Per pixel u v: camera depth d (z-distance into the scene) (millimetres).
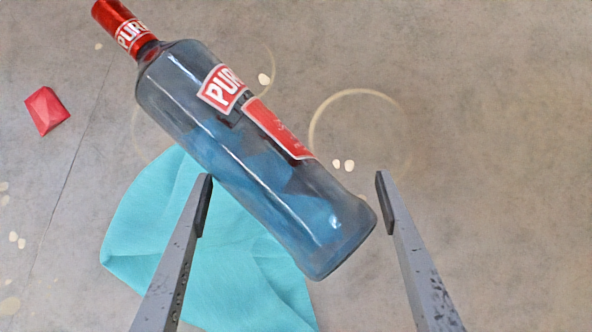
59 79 367
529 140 380
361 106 377
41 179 351
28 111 361
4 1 378
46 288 336
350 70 383
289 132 189
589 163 379
